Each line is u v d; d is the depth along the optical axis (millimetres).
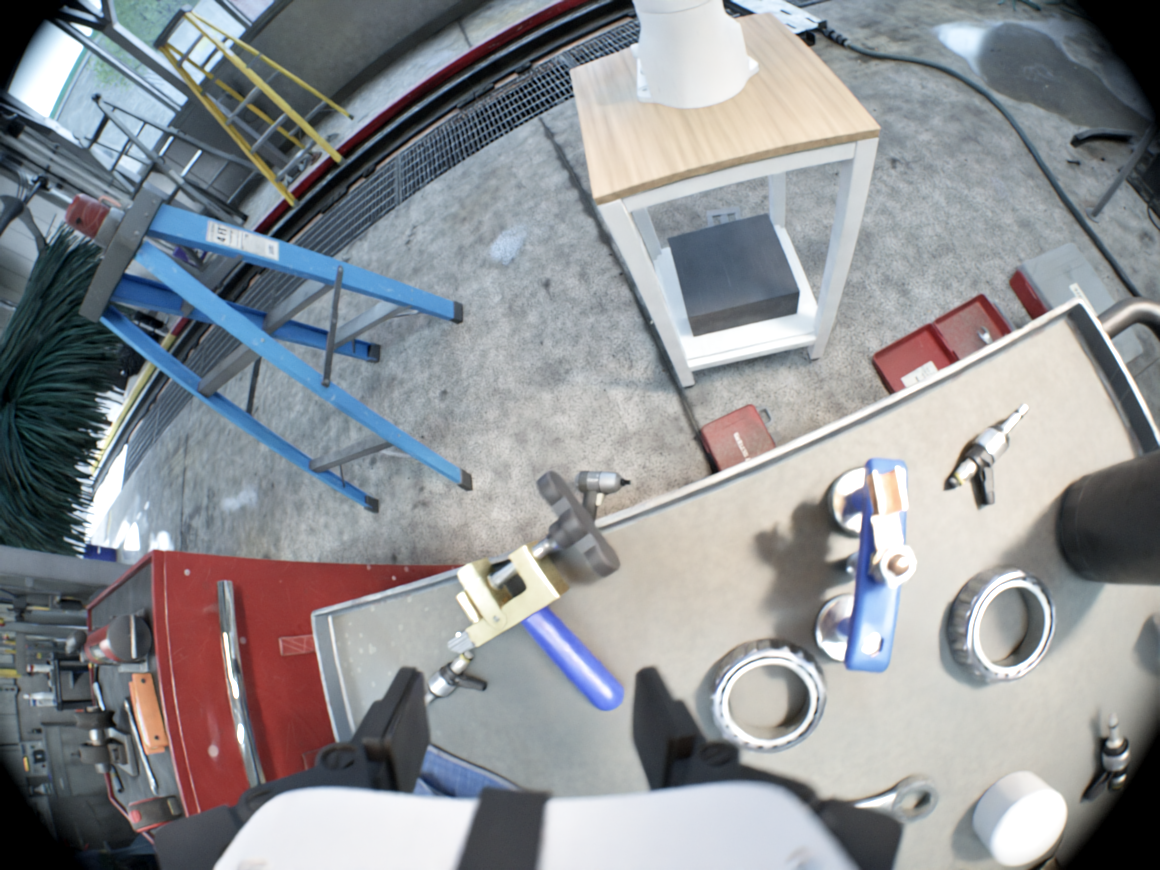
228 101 2866
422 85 2377
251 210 3519
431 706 314
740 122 445
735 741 208
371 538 1503
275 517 1807
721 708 220
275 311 1168
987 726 157
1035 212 829
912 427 233
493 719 291
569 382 1341
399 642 343
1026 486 188
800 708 215
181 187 2246
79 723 332
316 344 1399
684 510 283
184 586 413
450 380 1546
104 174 2678
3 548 684
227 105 2896
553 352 1396
